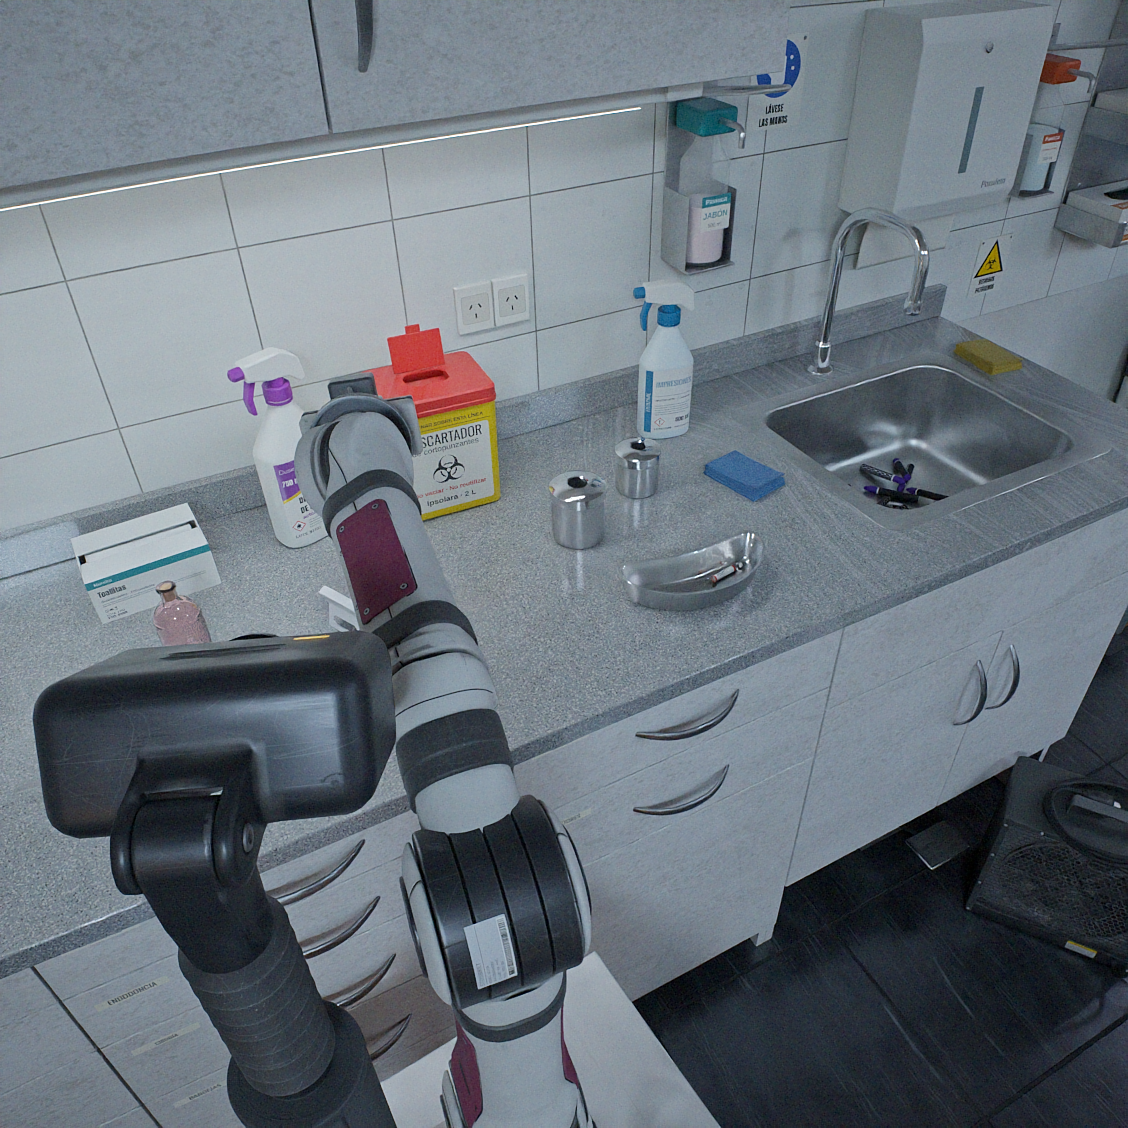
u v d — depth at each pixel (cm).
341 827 90.3
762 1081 153.6
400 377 122.3
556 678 104.3
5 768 95.6
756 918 159.9
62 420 114.9
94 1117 103.0
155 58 71.6
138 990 94.3
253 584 118.6
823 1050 157.3
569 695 102.2
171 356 116.9
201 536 116.1
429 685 39.6
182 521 118.7
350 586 47.2
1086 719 214.2
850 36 137.1
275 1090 32.4
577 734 100.3
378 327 127.7
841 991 165.4
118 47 70.1
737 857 142.9
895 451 170.8
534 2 82.7
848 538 123.8
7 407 110.9
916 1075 153.5
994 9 134.5
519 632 110.4
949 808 196.0
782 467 137.8
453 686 39.8
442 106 84.1
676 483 135.1
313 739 27.1
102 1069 98.9
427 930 34.6
